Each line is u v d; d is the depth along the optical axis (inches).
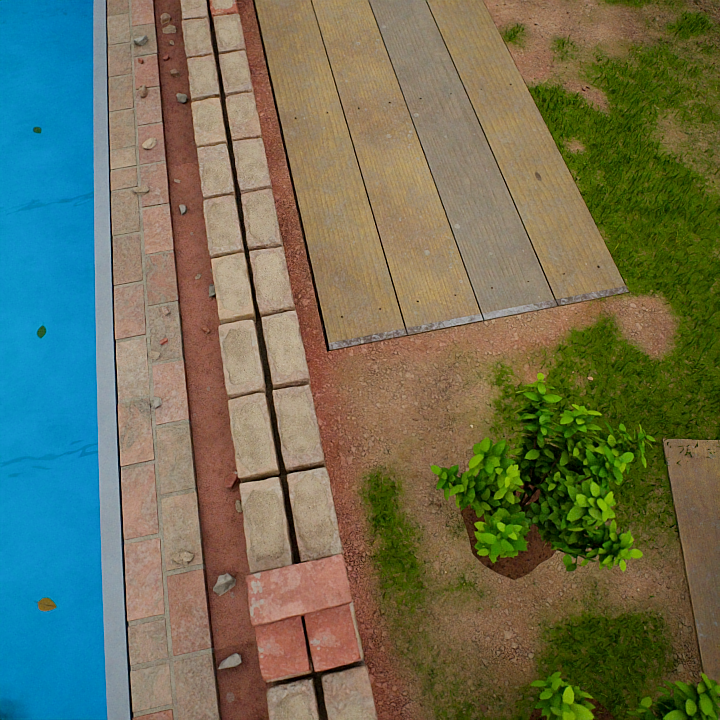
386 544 65.23
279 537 55.42
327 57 101.67
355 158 90.33
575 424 51.68
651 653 60.08
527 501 61.48
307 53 101.21
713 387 72.31
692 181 87.94
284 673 47.98
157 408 70.42
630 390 73.06
